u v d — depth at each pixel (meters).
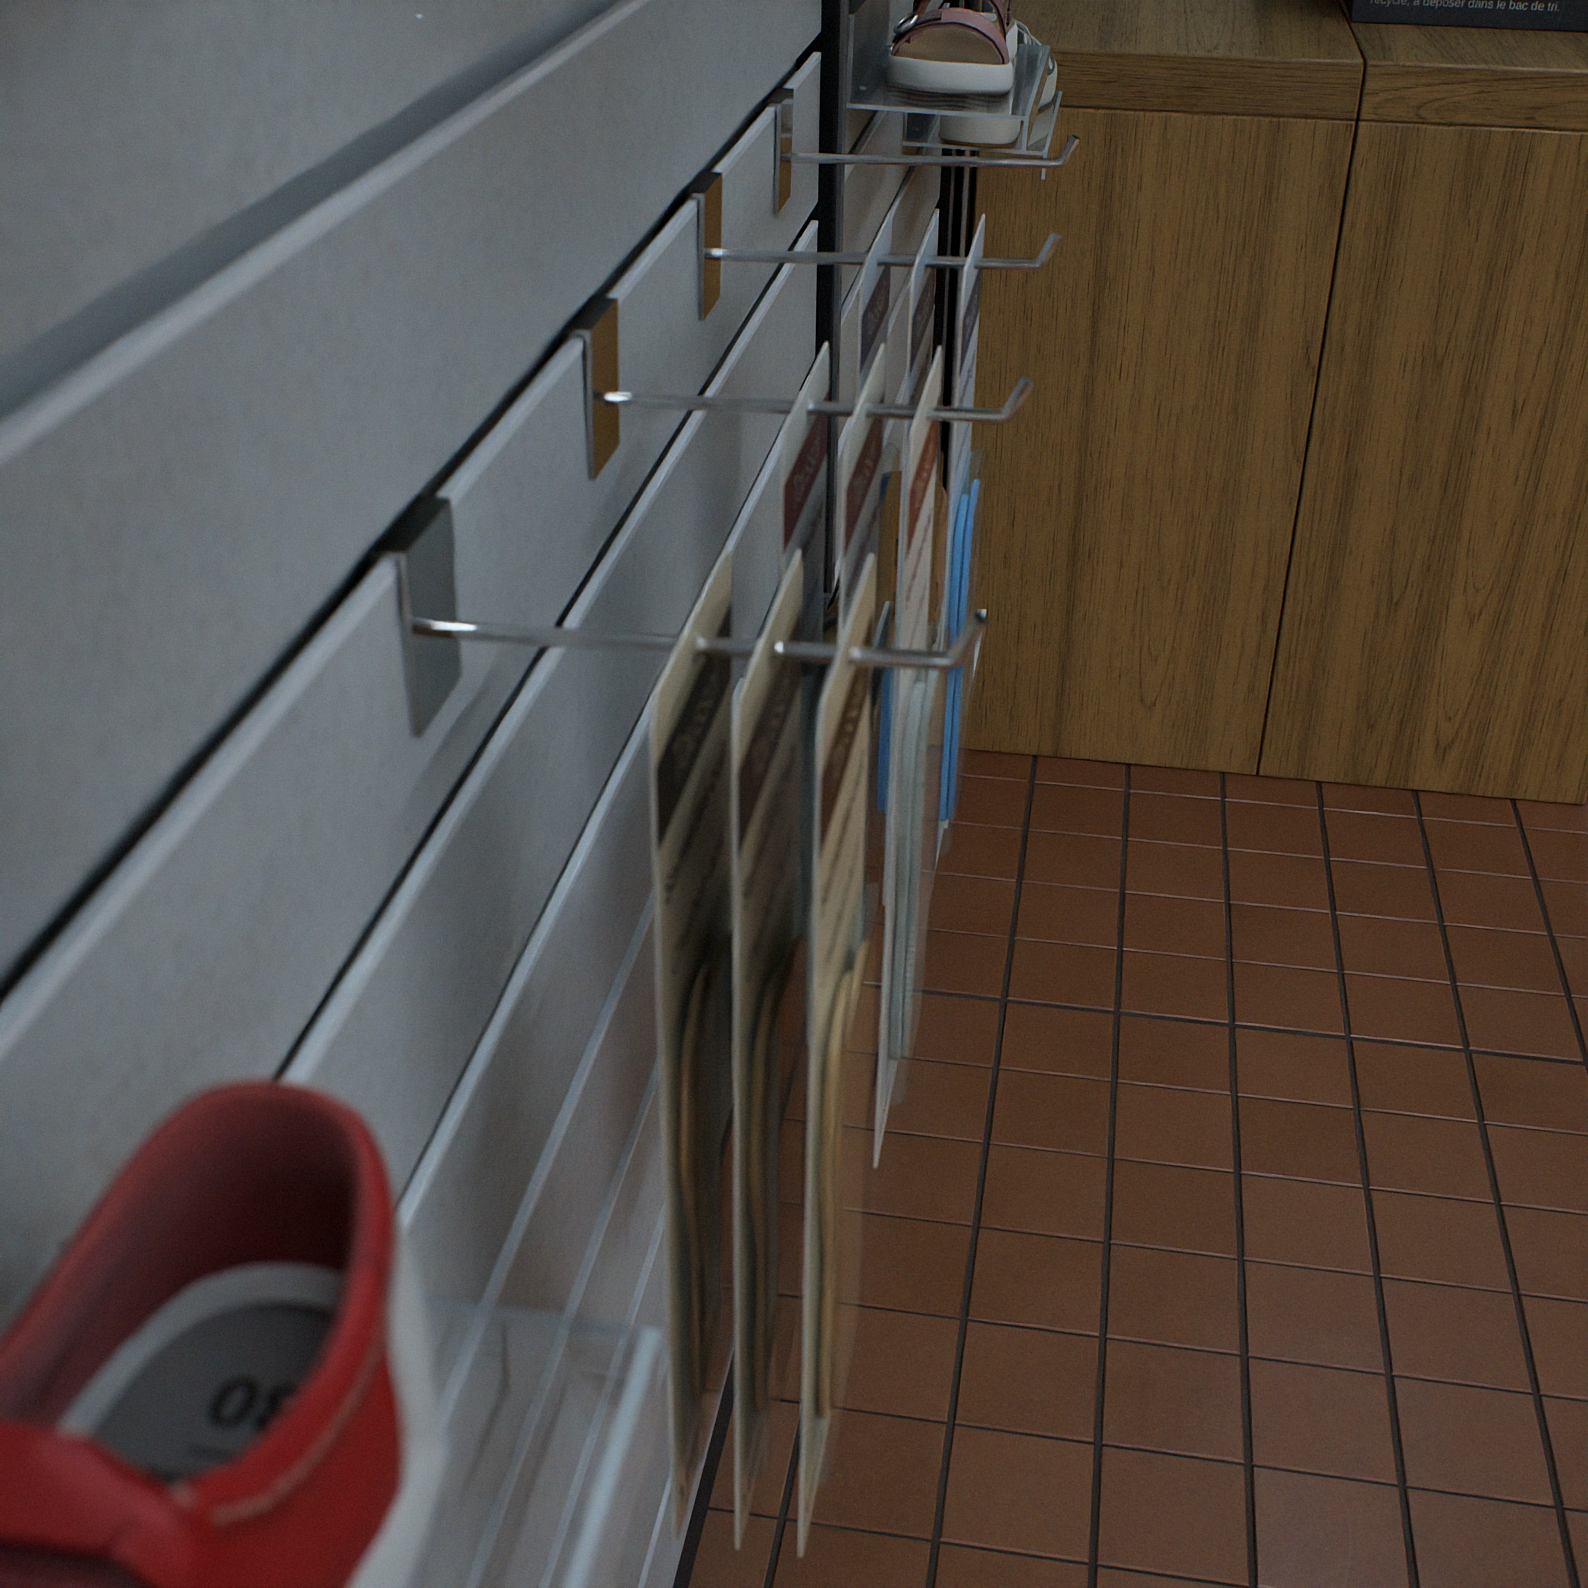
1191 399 2.101
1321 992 1.952
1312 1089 1.822
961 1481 1.434
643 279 0.792
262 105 0.430
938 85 1.289
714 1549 1.381
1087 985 1.957
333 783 0.509
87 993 0.389
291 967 0.493
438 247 0.550
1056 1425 1.479
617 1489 0.338
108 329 0.403
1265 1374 1.524
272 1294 0.337
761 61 0.997
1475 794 2.280
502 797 0.664
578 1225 0.838
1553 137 1.911
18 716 0.354
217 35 0.406
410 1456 0.308
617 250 0.746
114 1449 0.309
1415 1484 1.436
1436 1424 1.484
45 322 0.351
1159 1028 1.899
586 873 0.792
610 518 0.776
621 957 0.872
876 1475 1.437
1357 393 2.068
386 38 0.497
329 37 0.462
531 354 0.648
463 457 0.636
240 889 0.458
